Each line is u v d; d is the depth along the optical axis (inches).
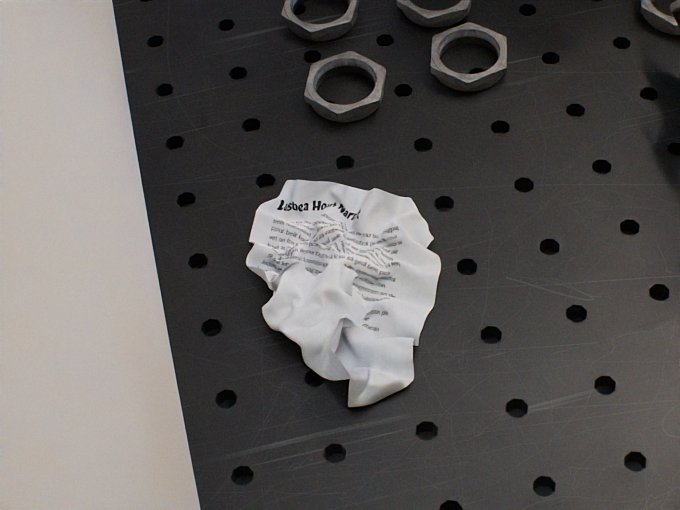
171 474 22.41
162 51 34.37
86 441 14.46
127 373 19.78
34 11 18.61
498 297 28.72
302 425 27.19
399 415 27.14
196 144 32.23
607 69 32.63
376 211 29.95
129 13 35.41
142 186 31.56
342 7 34.80
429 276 28.66
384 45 34.40
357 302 28.00
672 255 29.00
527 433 26.62
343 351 28.18
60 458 12.65
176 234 30.56
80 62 23.57
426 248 29.70
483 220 30.05
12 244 12.88
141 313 24.11
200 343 28.65
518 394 27.20
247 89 33.23
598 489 25.69
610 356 27.55
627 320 28.06
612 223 29.68
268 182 31.74
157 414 22.60
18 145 14.62
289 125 32.35
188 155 32.04
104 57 29.07
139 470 18.35
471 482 26.05
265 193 31.09
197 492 26.43
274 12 34.91
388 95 32.69
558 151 31.12
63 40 21.58
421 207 30.43
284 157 31.73
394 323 28.23
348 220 30.32
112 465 15.94
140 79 33.80
